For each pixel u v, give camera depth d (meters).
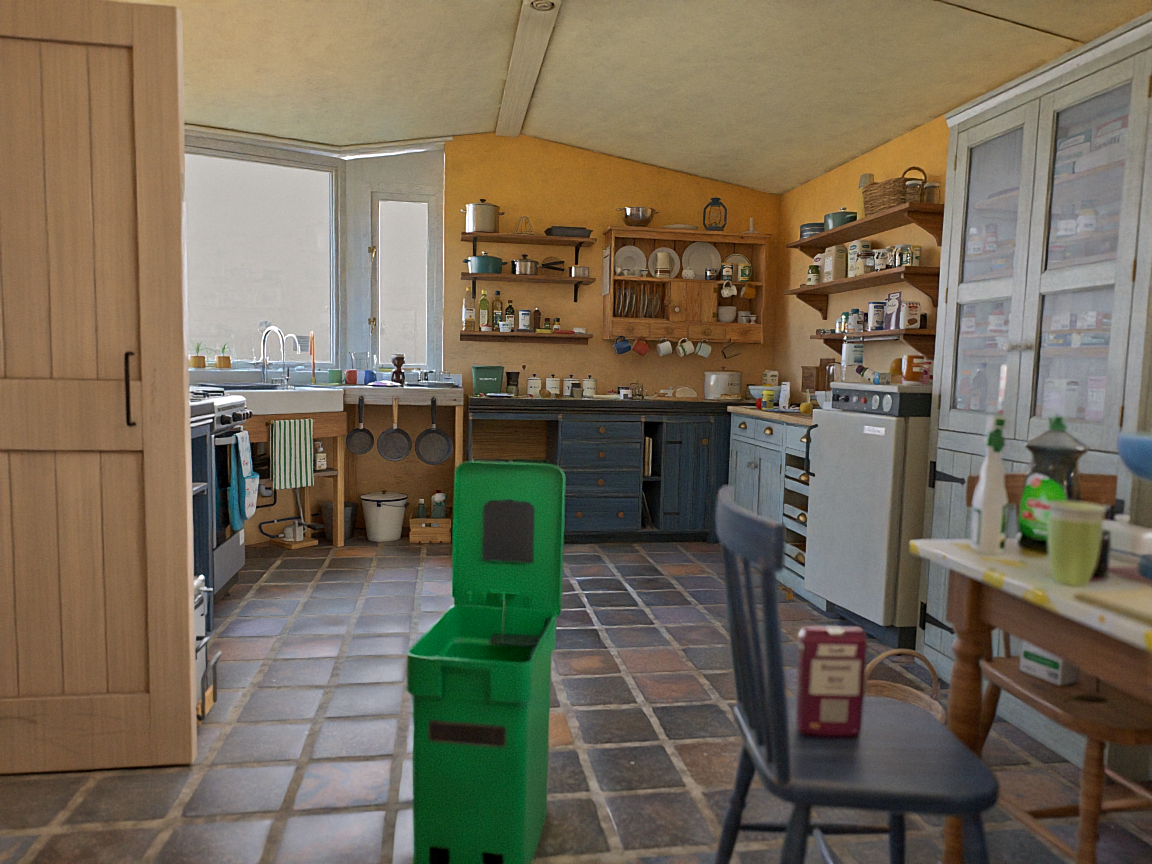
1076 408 2.292
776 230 5.504
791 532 4.158
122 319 2.018
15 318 1.978
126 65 1.964
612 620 3.459
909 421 2.997
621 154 5.201
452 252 5.169
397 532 4.897
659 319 5.253
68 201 1.973
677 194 5.369
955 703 1.604
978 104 2.697
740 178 5.249
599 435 4.848
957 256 2.815
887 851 1.839
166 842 1.807
